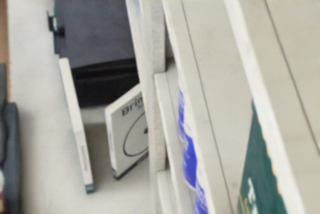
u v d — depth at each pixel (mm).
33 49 1871
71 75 1624
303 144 315
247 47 355
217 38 681
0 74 1889
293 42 354
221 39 680
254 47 352
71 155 1658
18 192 1535
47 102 1758
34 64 1838
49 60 1846
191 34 685
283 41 354
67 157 1655
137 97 1437
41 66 1833
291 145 314
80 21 1692
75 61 1618
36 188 1602
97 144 1678
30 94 1775
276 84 336
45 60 1846
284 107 328
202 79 649
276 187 399
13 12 1958
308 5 370
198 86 643
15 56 1855
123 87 1692
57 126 1712
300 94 333
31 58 1851
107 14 1700
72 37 1666
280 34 357
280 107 328
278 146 317
